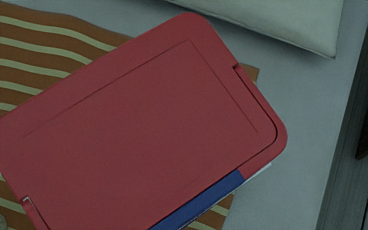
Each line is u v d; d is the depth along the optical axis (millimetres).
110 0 1489
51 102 990
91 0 1483
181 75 1034
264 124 1027
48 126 980
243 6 1412
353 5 1572
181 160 992
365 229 1986
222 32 1503
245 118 1027
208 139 1008
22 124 974
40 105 987
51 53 1428
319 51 1448
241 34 1508
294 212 1395
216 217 1365
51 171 960
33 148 967
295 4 1416
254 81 1473
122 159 980
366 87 2134
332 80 1504
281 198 1401
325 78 1503
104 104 1002
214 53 1053
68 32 1448
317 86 1494
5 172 949
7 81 1395
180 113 1015
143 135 996
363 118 2099
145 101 1013
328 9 1437
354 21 1560
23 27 1438
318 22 1427
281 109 1464
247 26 1447
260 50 1502
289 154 1434
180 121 1011
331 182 2017
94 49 1445
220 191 982
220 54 1053
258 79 1479
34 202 941
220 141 1009
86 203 952
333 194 2006
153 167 982
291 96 1477
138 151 987
